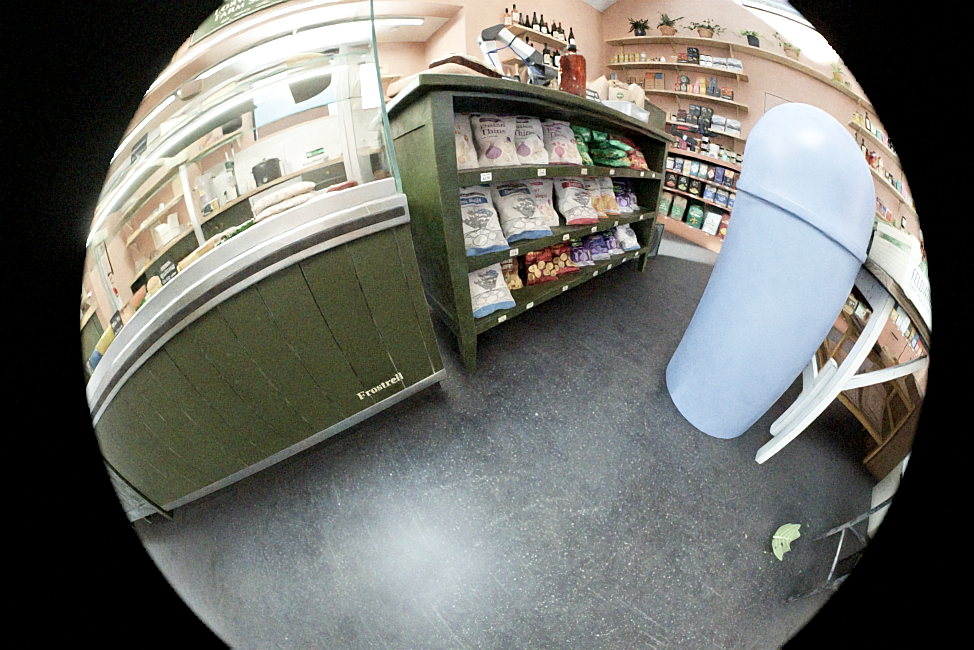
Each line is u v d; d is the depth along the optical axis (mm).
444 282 762
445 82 348
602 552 429
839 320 914
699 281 1467
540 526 504
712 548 348
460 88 389
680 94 1630
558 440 701
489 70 523
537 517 524
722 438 613
